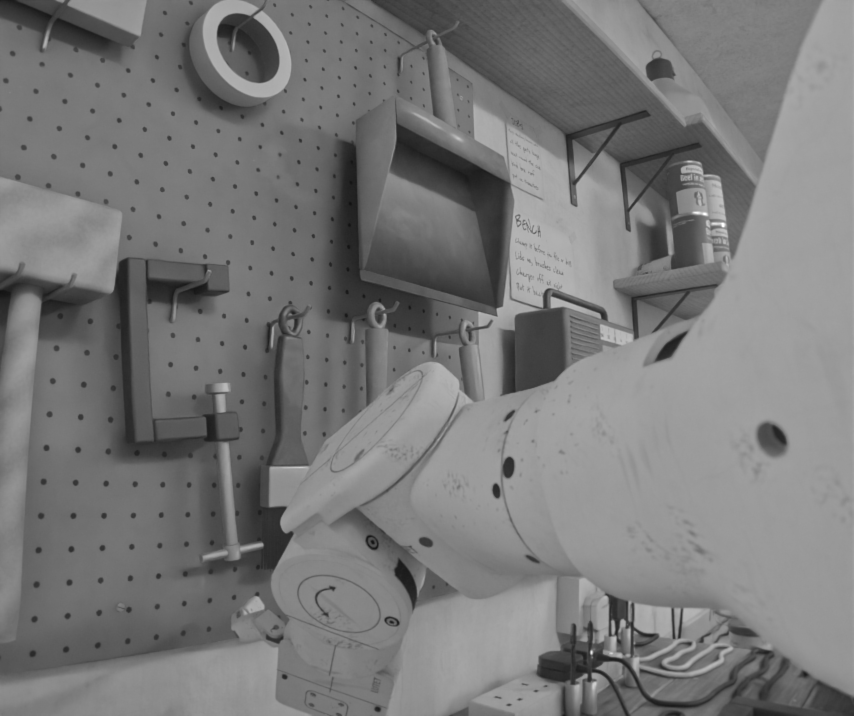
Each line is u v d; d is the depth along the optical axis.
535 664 0.897
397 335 0.754
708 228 1.199
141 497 0.504
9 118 0.473
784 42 1.881
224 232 0.606
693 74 2.065
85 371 0.489
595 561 0.183
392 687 0.384
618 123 1.152
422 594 0.714
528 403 0.237
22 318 0.420
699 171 1.229
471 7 0.863
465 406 0.300
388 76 0.820
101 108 0.532
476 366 0.740
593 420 0.181
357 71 0.778
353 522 0.322
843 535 0.098
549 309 0.888
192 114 0.599
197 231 0.585
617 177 1.377
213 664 0.544
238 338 0.599
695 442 0.132
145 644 0.480
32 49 0.493
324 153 0.717
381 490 0.281
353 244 0.726
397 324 0.757
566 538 0.192
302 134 0.697
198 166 0.596
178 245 0.569
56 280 0.426
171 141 0.579
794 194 0.098
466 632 0.795
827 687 0.731
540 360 0.880
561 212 1.153
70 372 0.480
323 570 0.319
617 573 0.177
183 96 0.595
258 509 0.582
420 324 0.786
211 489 0.551
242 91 0.601
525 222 1.046
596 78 1.021
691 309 1.431
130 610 0.478
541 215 1.097
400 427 0.281
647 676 0.823
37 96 0.492
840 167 0.091
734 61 2.008
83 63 0.525
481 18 0.886
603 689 0.782
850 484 0.096
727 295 0.115
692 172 1.223
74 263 0.436
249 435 0.589
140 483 0.505
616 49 0.951
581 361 0.212
